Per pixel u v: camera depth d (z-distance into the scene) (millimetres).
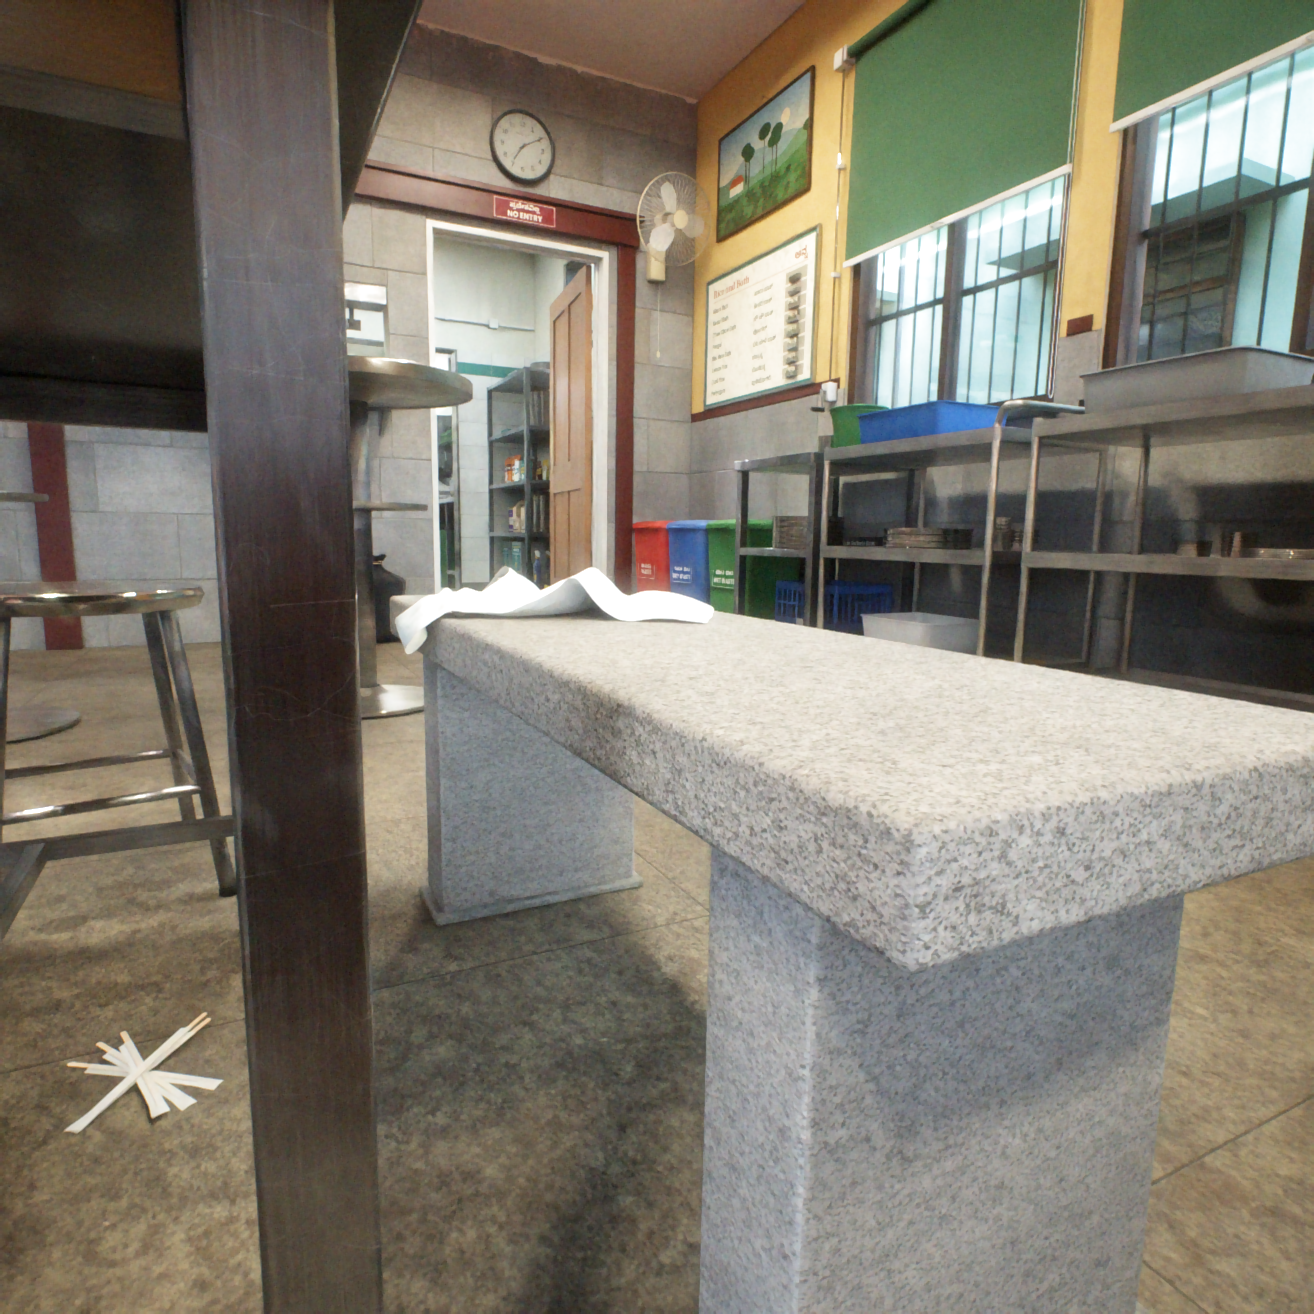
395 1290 600
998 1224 486
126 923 1149
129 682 2932
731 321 4489
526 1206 677
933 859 289
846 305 3684
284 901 269
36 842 1004
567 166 4417
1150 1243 650
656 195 4417
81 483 3652
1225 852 374
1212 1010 976
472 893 1180
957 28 3038
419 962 1057
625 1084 829
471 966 1049
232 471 245
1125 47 2482
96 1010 942
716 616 1005
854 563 3720
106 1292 595
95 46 224
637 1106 797
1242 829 377
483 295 7117
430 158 4108
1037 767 357
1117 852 337
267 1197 280
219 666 3301
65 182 407
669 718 451
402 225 4093
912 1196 447
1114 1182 536
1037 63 2749
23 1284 600
